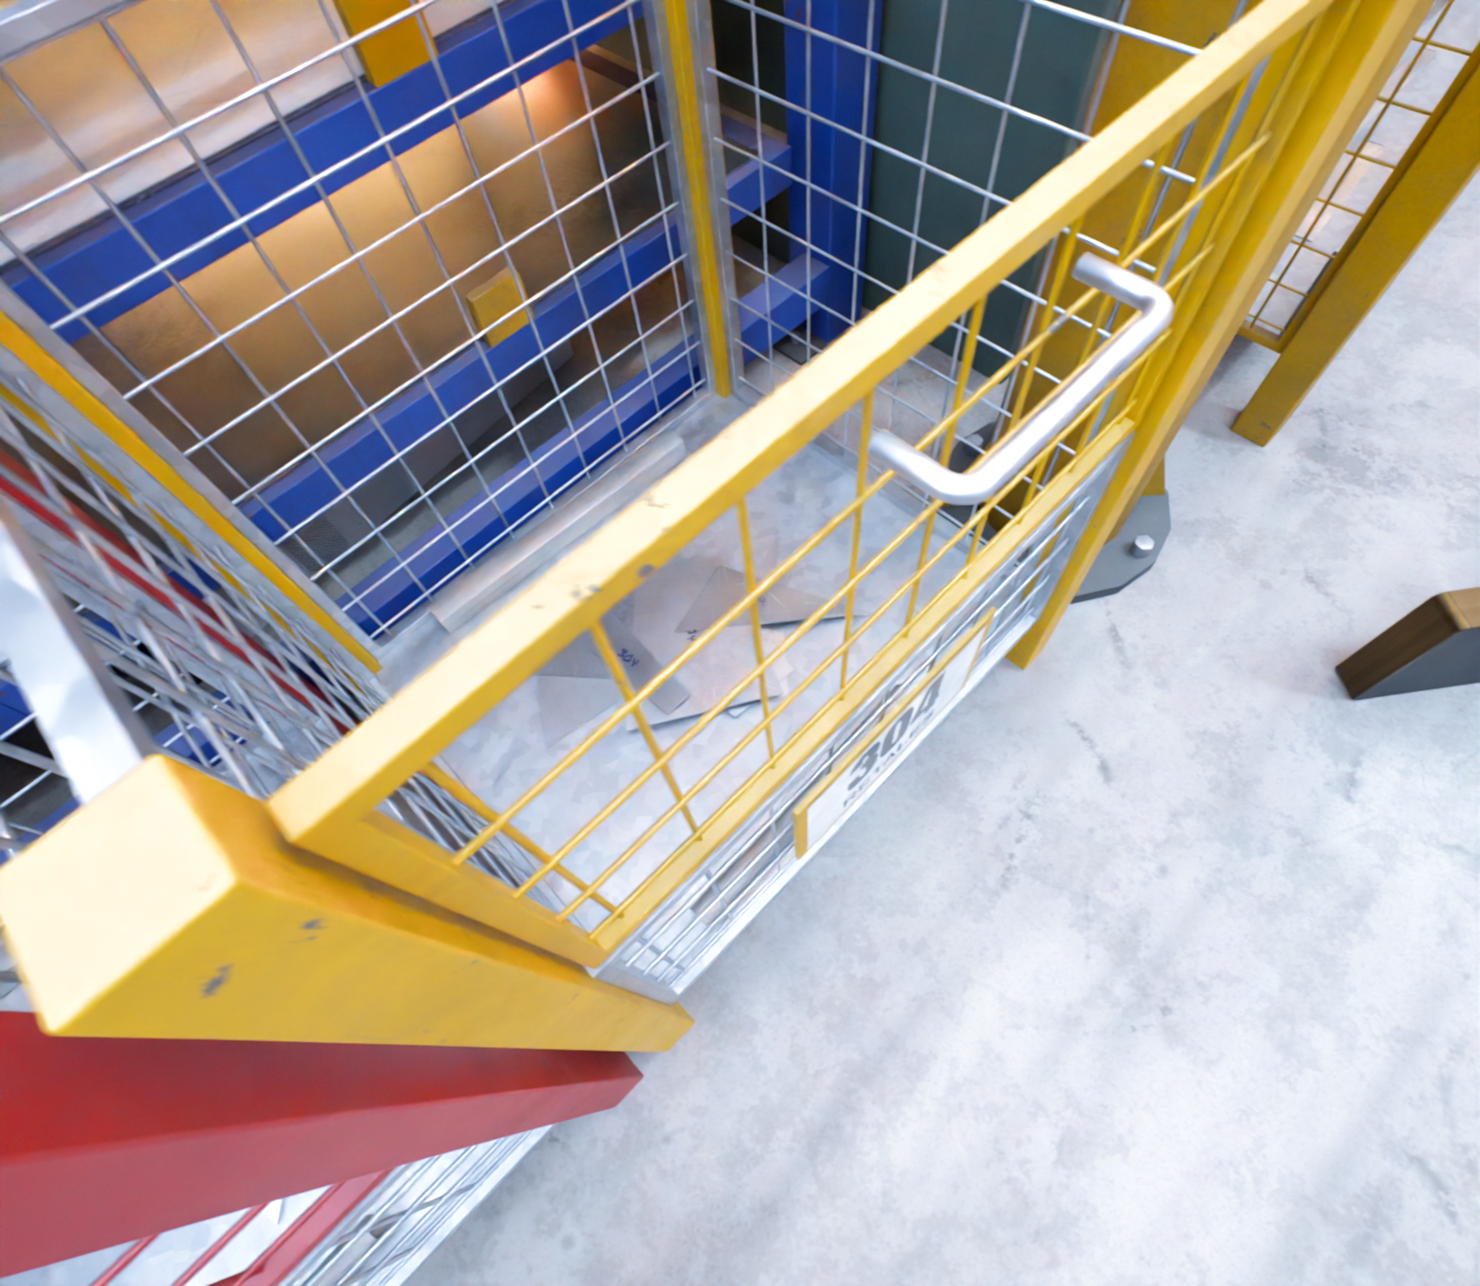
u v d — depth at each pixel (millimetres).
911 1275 672
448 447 1156
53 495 337
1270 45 297
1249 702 885
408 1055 345
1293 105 373
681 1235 701
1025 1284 662
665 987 631
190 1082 214
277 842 185
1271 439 1048
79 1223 187
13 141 613
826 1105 738
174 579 743
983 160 923
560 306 870
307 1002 200
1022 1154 705
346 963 202
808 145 660
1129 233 340
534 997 338
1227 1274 653
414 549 924
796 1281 678
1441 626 744
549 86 1083
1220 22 487
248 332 888
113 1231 202
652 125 1011
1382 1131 689
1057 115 826
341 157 624
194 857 154
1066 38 770
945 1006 769
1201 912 787
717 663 828
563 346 1231
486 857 612
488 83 590
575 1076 551
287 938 175
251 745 835
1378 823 811
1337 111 380
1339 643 908
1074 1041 744
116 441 544
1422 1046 716
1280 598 942
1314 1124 696
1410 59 1236
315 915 178
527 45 672
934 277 243
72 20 416
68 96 640
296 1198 643
